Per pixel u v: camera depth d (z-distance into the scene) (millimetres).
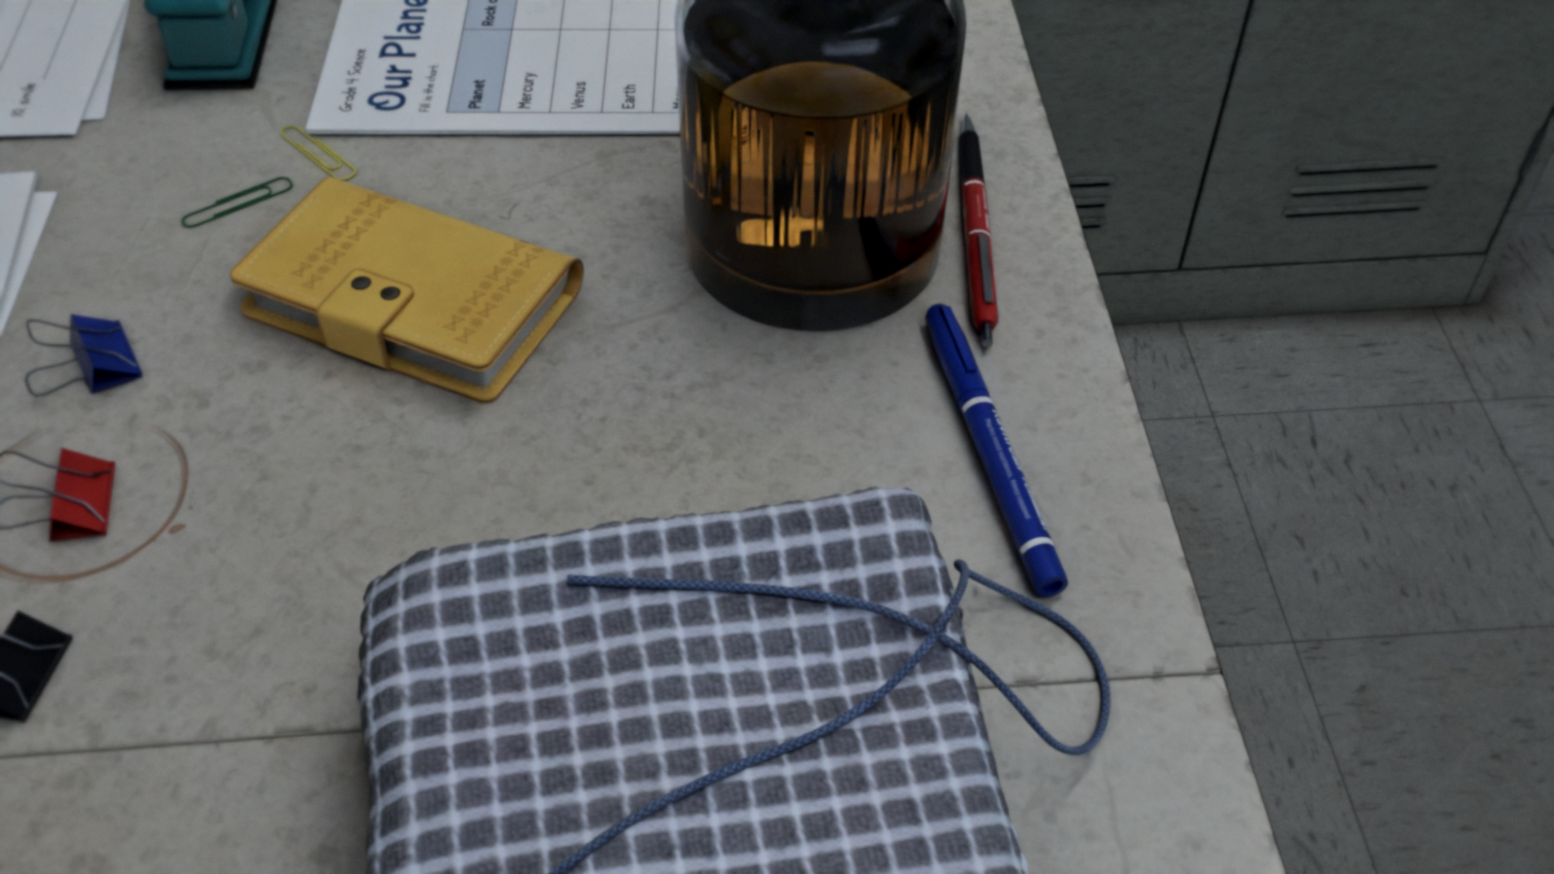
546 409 600
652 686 441
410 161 694
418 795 419
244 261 622
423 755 425
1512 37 1644
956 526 565
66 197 677
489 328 599
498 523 564
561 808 416
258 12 750
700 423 596
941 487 576
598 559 462
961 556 556
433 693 441
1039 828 488
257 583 547
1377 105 1694
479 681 444
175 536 560
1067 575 551
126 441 588
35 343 620
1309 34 1618
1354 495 1740
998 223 670
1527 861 1461
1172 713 515
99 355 602
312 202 645
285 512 567
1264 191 1771
